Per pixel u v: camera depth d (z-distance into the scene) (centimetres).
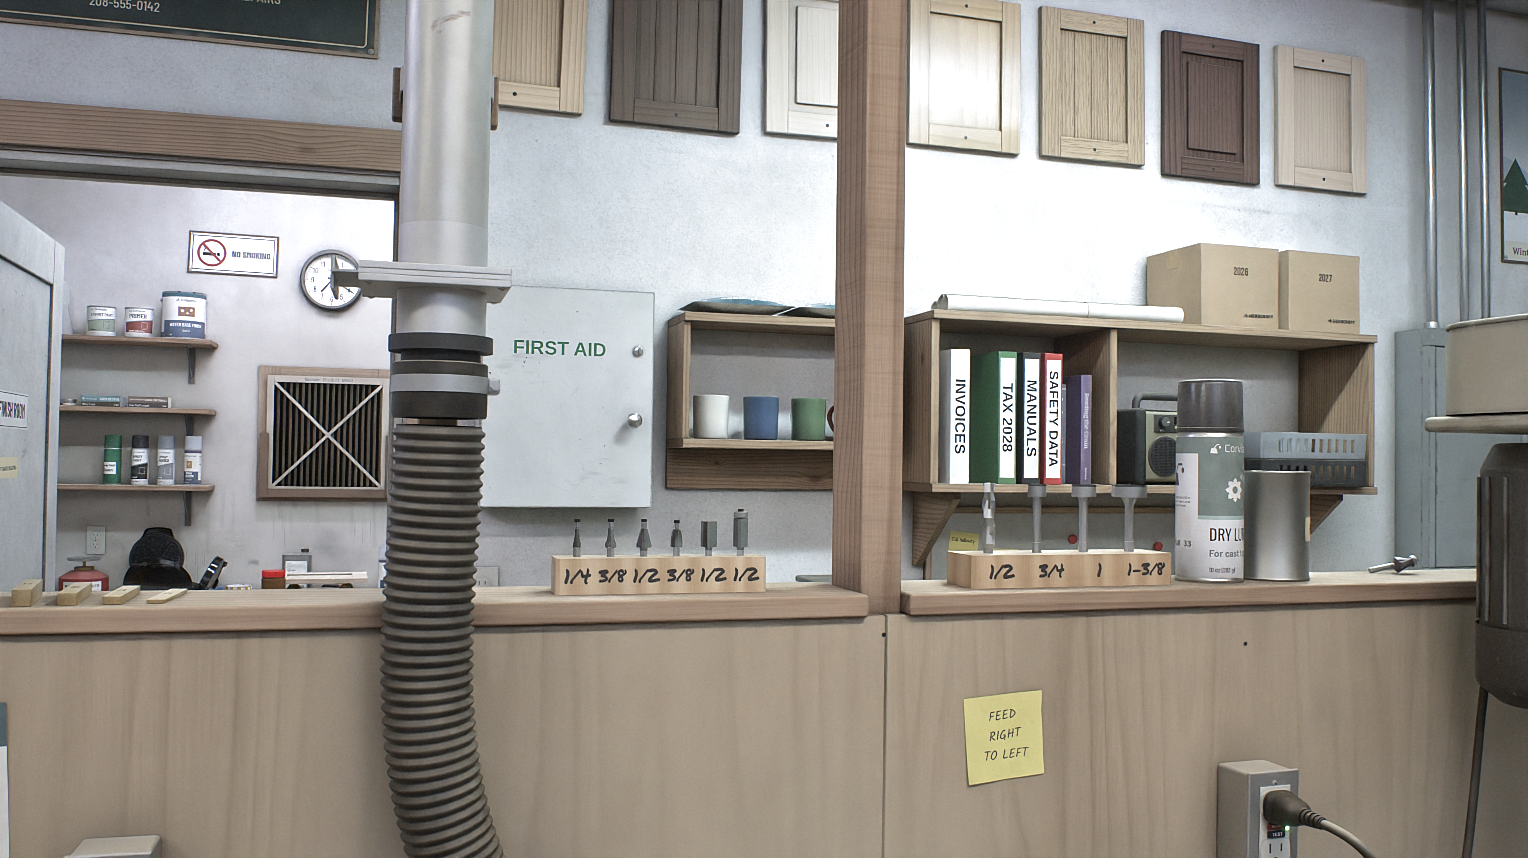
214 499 494.7
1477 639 113.9
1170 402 308.2
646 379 253.3
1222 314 284.9
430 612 84.1
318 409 505.0
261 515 499.9
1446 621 121.4
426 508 84.0
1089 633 109.3
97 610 85.2
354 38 251.6
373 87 253.1
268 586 437.2
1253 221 317.0
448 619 85.0
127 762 86.2
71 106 234.2
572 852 95.4
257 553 499.1
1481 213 334.7
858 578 104.9
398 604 84.6
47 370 318.6
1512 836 123.6
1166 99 307.7
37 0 234.1
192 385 493.2
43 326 313.2
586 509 264.3
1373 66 330.0
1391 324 329.7
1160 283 298.4
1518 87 345.1
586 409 249.6
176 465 490.8
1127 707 110.3
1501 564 110.6
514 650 94.4
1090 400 277.2
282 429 501.1
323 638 90.3
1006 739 106.6
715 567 102.6
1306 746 116.0
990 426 268.3
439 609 84.4
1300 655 116.0
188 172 243.5
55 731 84.9
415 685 84.0
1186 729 112.1
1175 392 308.7
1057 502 298.1
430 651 84.1
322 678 90.2
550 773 95.0
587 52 266.4
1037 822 107.4
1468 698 122.1
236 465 497.5
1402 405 326.7
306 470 503.5
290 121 246.2
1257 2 319.0
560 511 262.7
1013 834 106.7
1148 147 308.0
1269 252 289.2
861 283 105.7
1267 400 317.0
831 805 101.7
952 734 105.1
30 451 303.3
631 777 96.9
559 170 264.1
